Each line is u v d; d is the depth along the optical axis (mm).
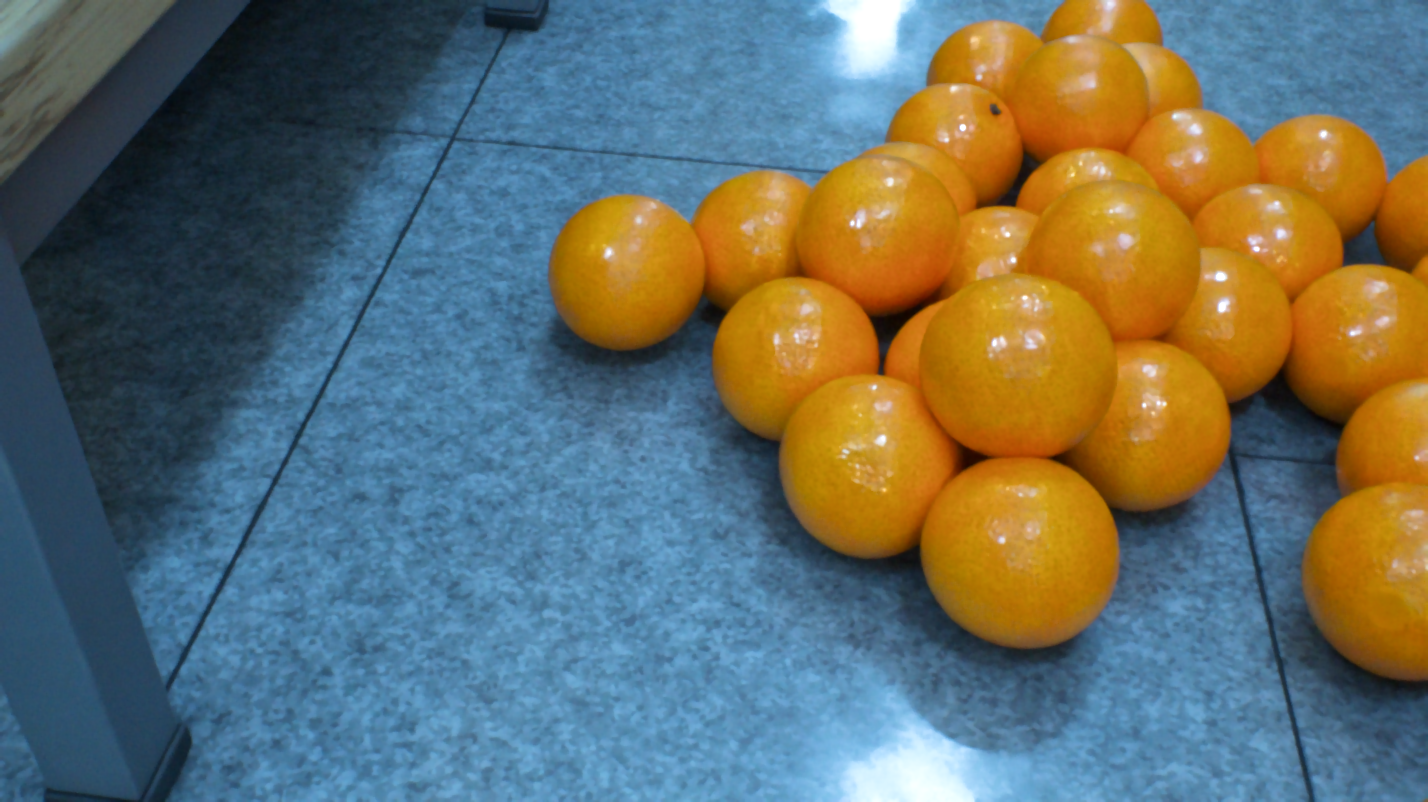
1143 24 824
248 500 590
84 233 735
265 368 656
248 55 890
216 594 554
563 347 676
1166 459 559
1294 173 719
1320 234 657
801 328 582
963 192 687
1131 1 828
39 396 379
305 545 573
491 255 733
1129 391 562
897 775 498
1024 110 735
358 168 792
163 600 548
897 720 516
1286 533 596
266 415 631
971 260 638
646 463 616
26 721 442
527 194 778
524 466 612
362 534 578
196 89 854
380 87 864
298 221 750
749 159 813
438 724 508
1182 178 710
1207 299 613
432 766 495
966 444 535
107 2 386
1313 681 536
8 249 358
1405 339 606
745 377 589
